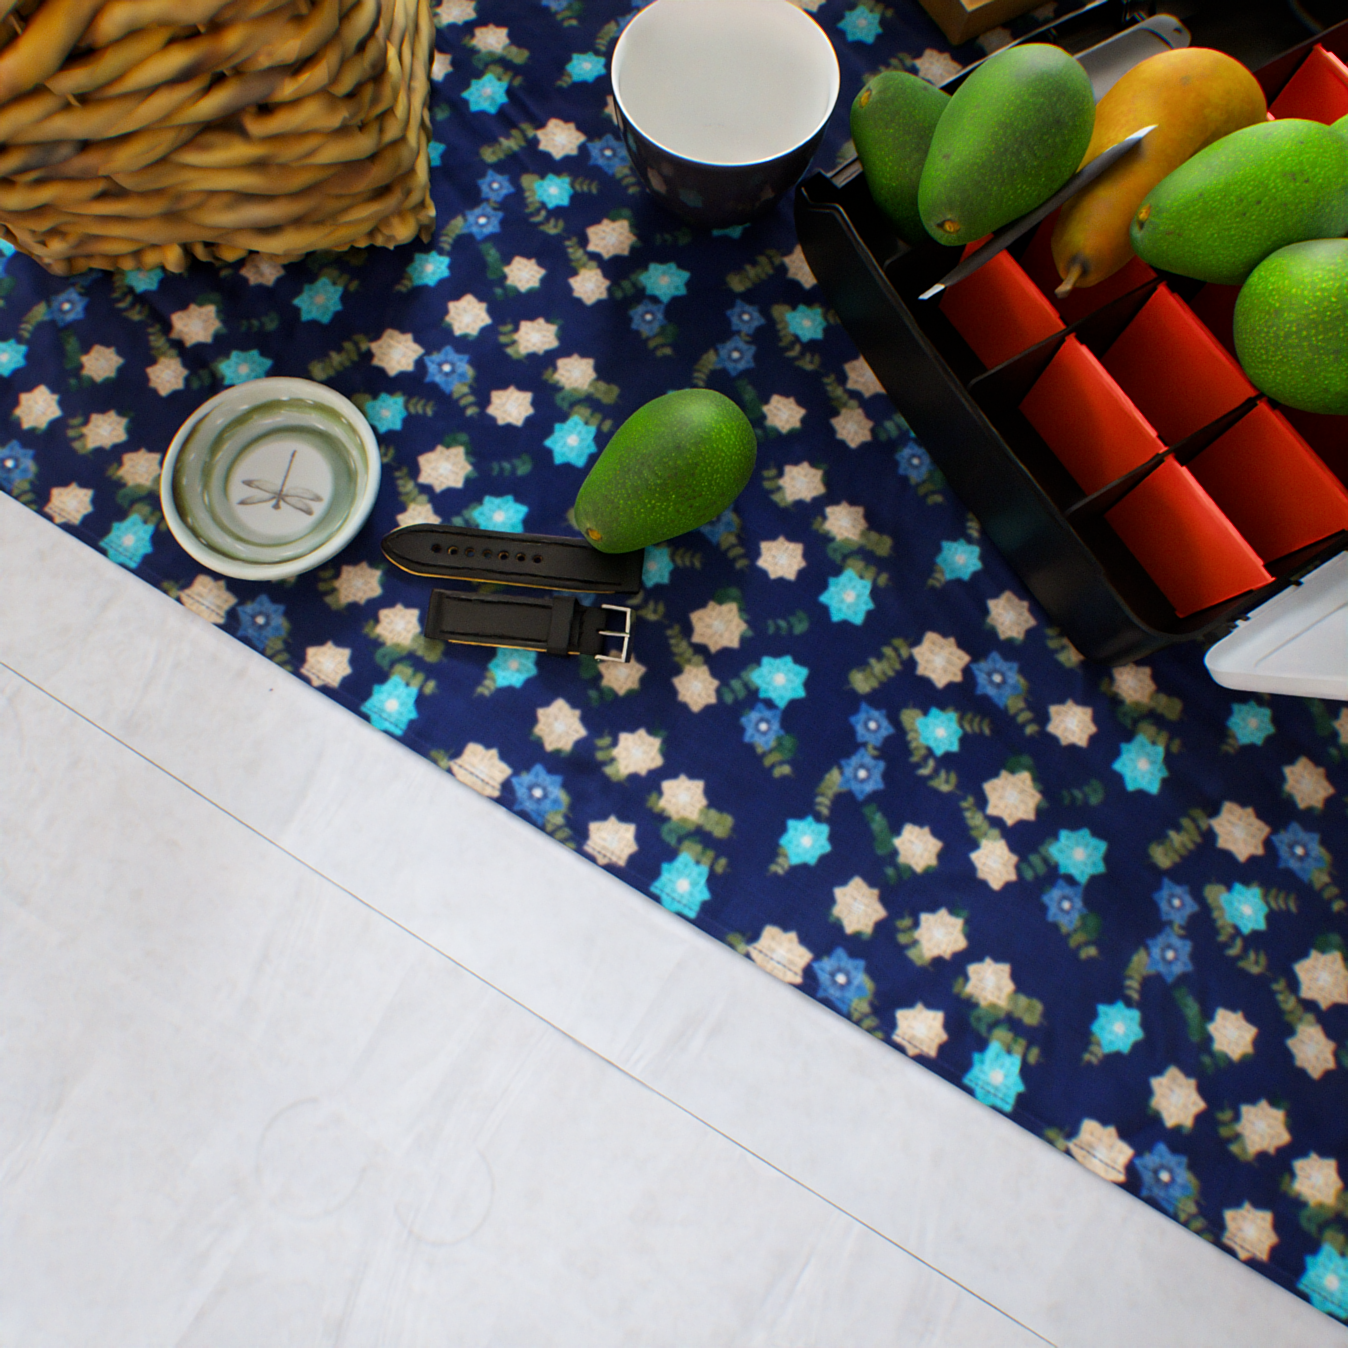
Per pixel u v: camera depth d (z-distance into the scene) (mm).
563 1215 347
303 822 380
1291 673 402
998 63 343
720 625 403
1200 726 395
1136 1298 342
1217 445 393
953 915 374
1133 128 369
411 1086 357
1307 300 310
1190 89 363
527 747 388
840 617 405
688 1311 339
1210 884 379
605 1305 340
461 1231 345
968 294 413
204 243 427
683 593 406
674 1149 352
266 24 320
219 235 413
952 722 394
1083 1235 348
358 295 440
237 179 382
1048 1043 363
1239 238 331
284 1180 348
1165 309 381
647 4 487
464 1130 353
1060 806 386
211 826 378
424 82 428
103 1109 353
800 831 382
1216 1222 348
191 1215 345
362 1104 355
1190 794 388
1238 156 326
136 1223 344
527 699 394
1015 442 420
